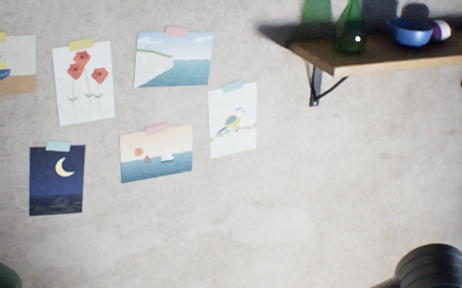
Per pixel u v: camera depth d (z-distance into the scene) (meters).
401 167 1.467
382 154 1.426
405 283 0.717
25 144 1.118
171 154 1.227
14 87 1.070
